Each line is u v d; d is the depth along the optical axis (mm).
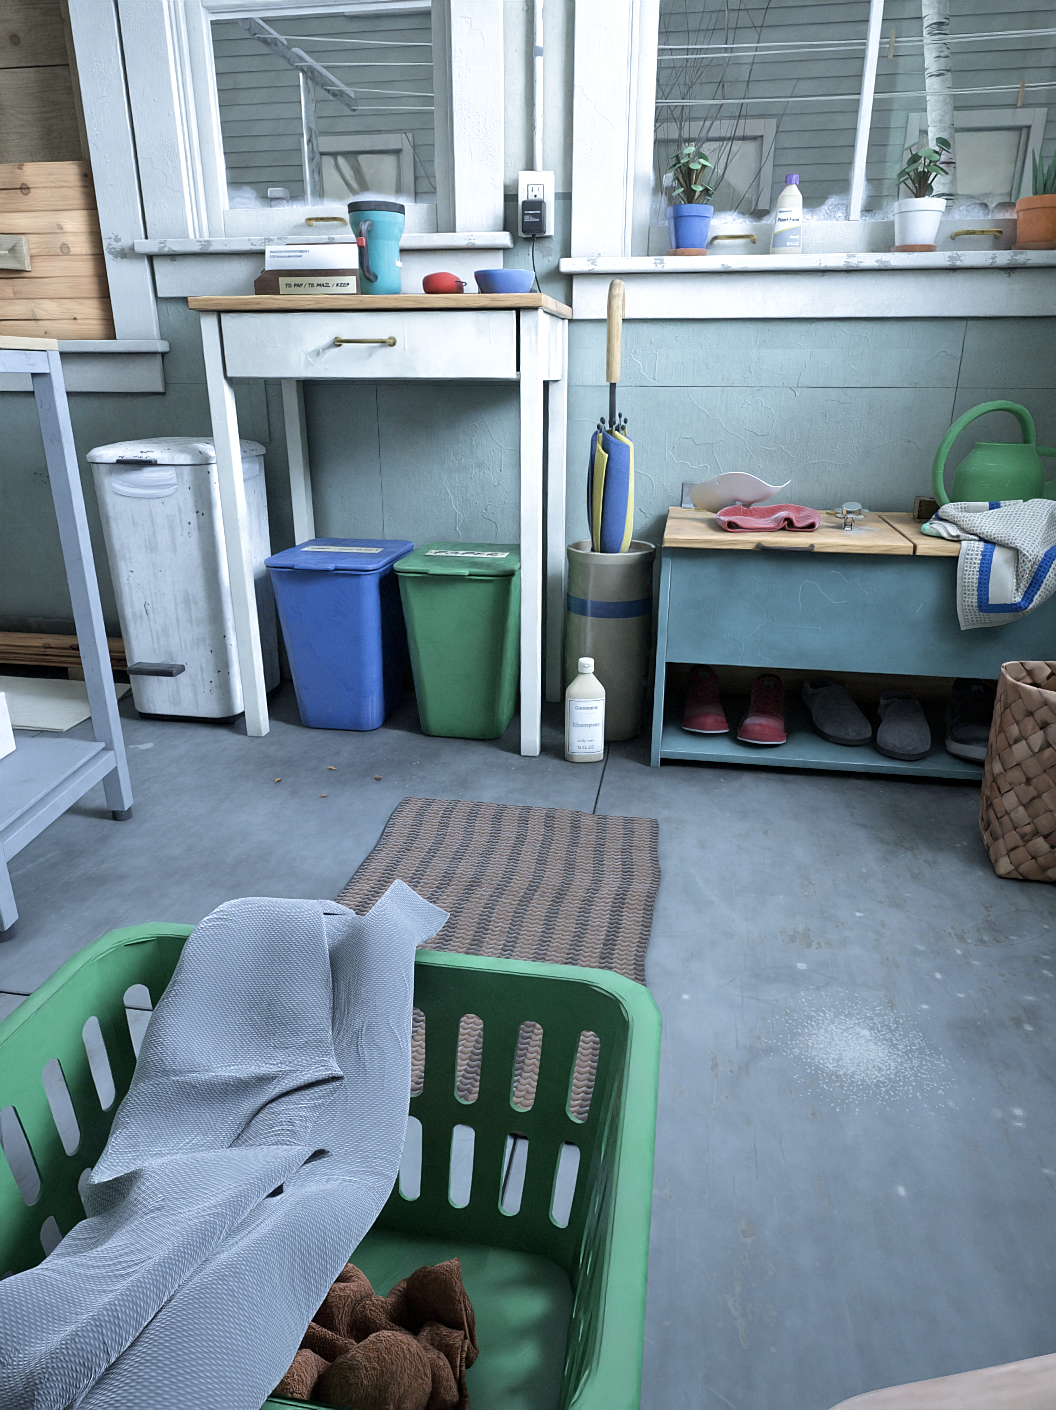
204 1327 433
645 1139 584
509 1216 797
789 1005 1122
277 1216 506
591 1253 643
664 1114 956
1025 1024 1090
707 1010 1112
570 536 2060
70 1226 719
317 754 1853
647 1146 579
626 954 1204
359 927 740
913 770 1711
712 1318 750
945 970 1188
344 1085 651
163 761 1818
